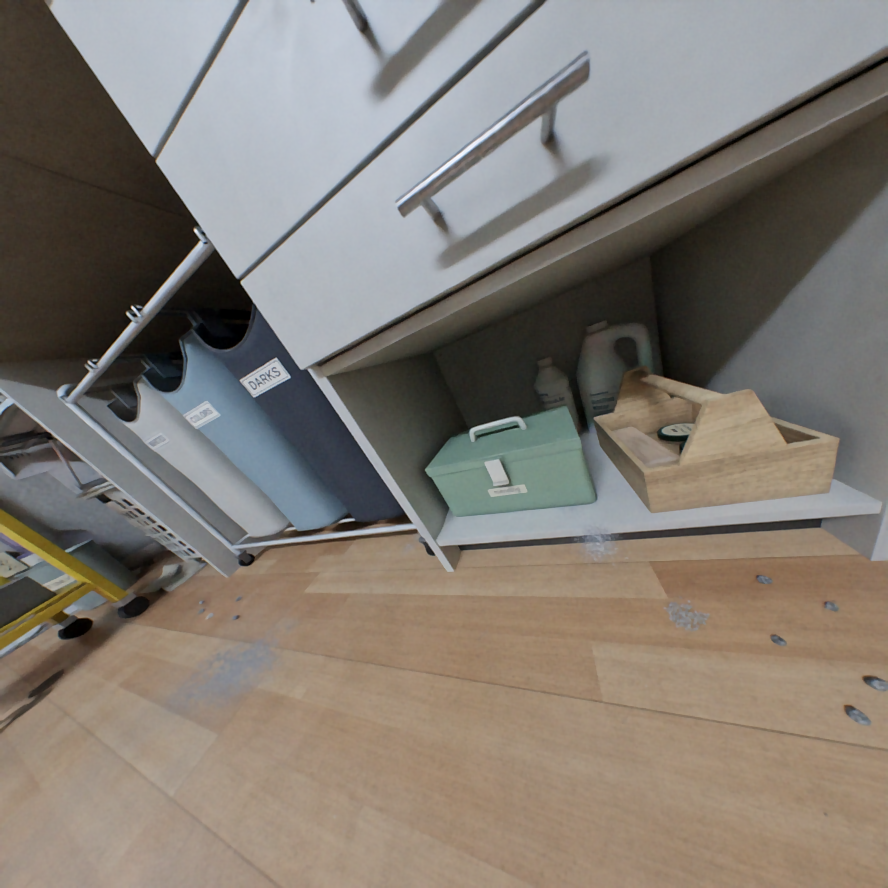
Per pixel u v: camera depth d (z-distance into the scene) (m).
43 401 0.674
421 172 0.213
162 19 0.205
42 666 0.827
